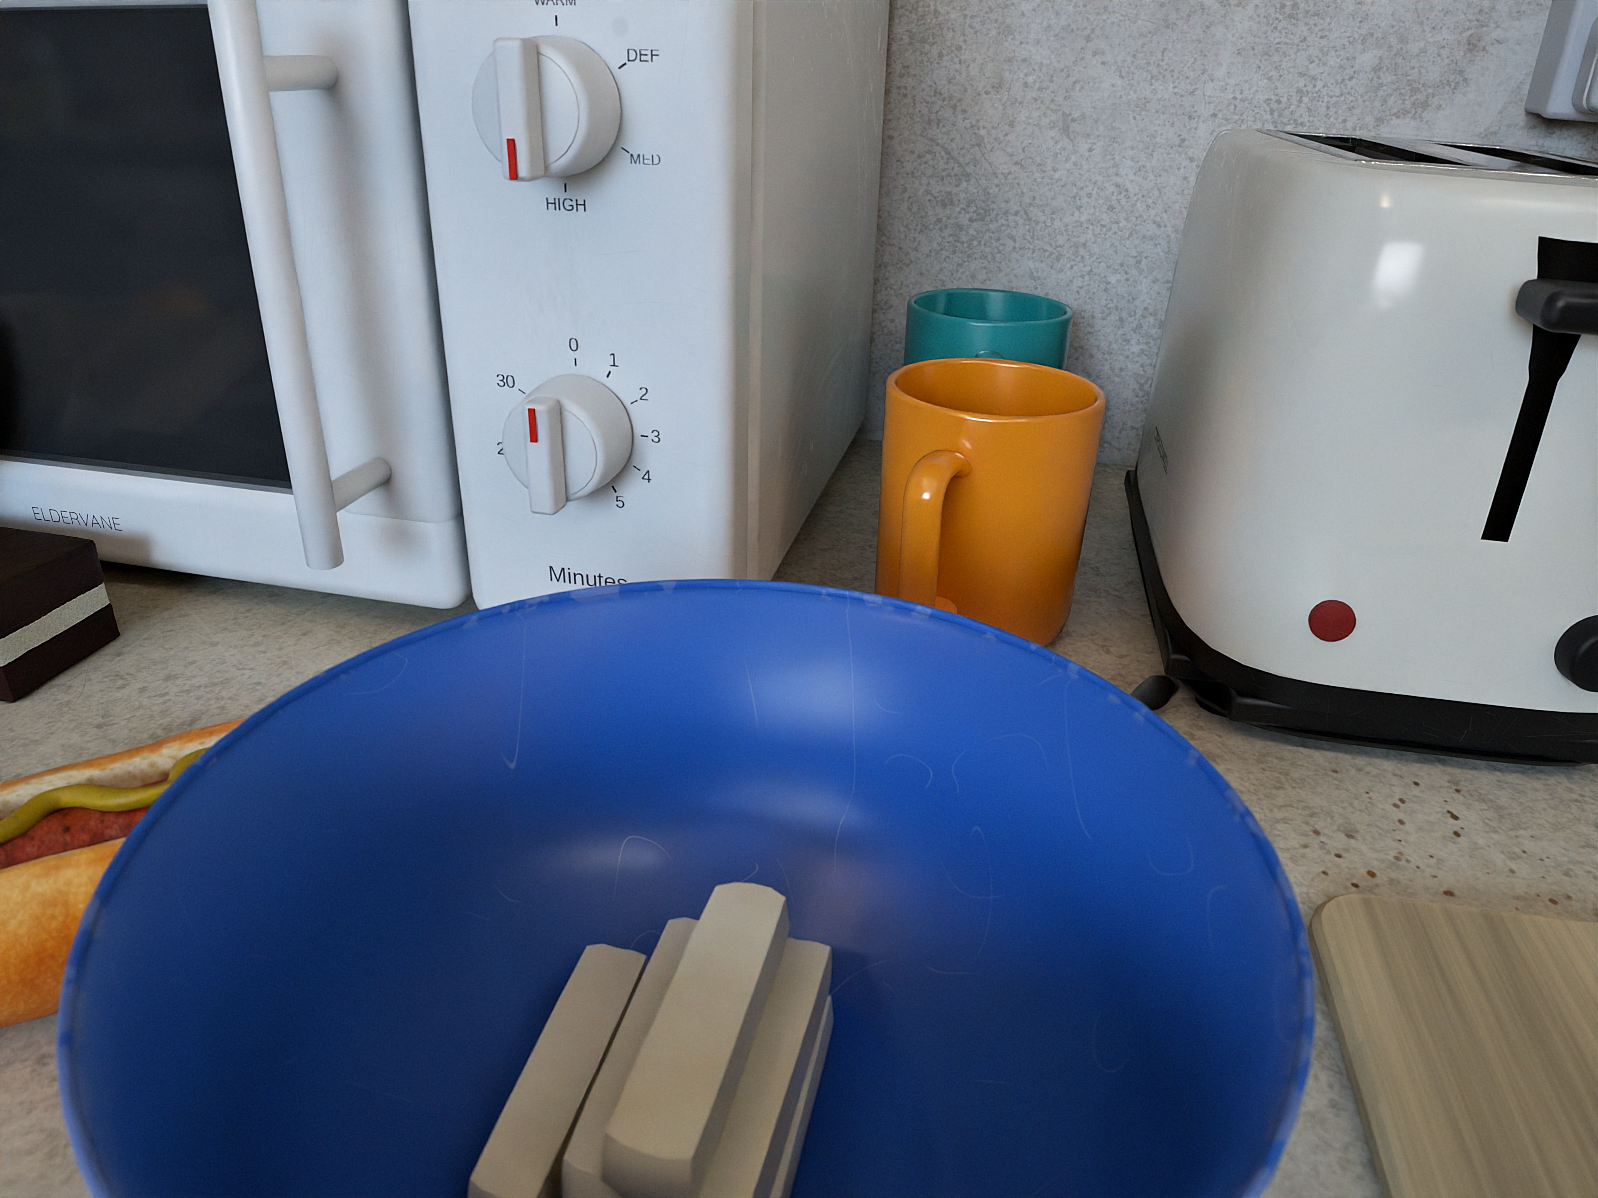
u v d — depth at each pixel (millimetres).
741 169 325
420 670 248
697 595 277
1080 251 584
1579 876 314
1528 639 333
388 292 353
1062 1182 204
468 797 261
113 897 173
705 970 216
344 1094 214
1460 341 303
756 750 286
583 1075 224
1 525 438
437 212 338
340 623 430
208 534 415
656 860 282
